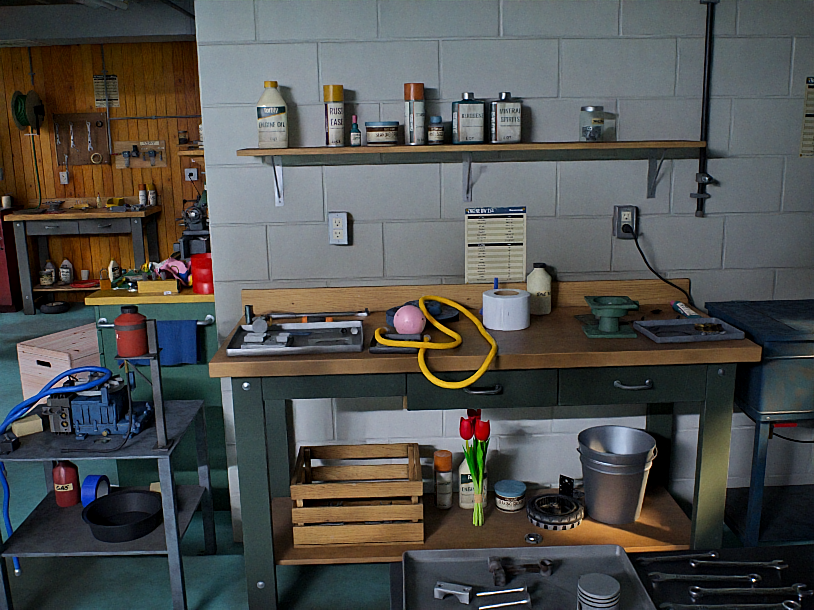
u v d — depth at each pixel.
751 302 2.831
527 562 1.282
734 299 2.882
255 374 2.262
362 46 2.645
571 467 3.008
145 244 7.278
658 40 2.671
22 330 6.348
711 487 2.442
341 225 2.726
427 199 2.766
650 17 2.653
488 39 2.656
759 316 2.628
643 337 2.422
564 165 2.755
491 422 2.956
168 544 2.427
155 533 2.552
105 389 2.464
